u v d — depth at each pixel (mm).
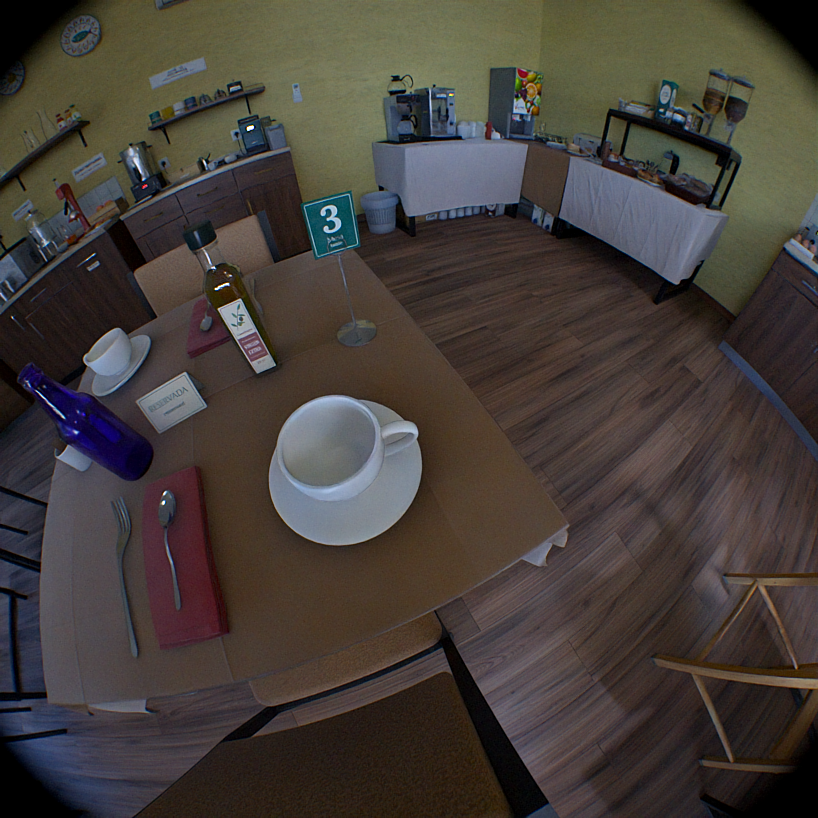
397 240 2247
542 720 572
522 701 619
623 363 1363
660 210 1302
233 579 236
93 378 432
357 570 244
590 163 1550
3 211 707
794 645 421
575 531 921
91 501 277
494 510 270
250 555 251
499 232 2304
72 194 1027
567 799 382
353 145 1982
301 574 242
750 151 820
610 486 1001
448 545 254
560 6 1082
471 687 238
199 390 382
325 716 615
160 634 187
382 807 94
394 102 1607
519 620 773
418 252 2092
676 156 1258
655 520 897
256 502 284
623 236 1657
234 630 207
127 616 194
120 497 264
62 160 840
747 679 288
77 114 656
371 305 464
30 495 1009
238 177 1430
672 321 1579
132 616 200
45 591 191
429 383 363
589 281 1829
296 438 273
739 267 1347
